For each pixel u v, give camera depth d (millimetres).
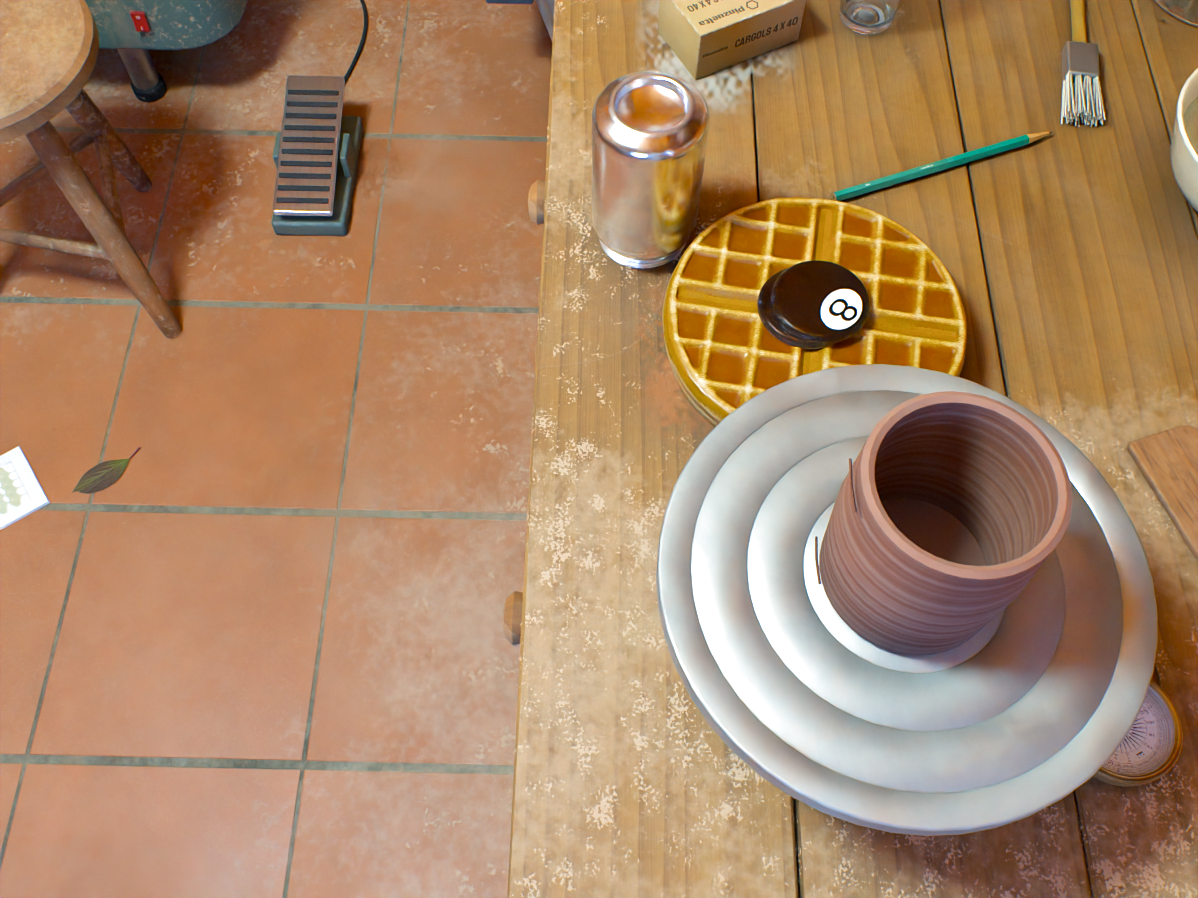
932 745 474
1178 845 565
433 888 1305
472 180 1791
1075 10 825
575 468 660
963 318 665
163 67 1896
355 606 1462
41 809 1342
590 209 748
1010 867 560
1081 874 559
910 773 469
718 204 751
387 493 1537
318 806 1346
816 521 522
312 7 1966
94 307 1673
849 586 467
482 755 1375
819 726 478
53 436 1573
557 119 784
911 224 745
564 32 823
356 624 1451
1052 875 558
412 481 1546
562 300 714
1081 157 773
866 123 785
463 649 1437
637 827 567
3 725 1387
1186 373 693
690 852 562
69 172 1396
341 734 1386
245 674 1420
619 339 701
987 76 807
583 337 702
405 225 1749
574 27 826
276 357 1636
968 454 477
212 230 1741
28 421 1584
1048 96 799
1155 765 572
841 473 533
